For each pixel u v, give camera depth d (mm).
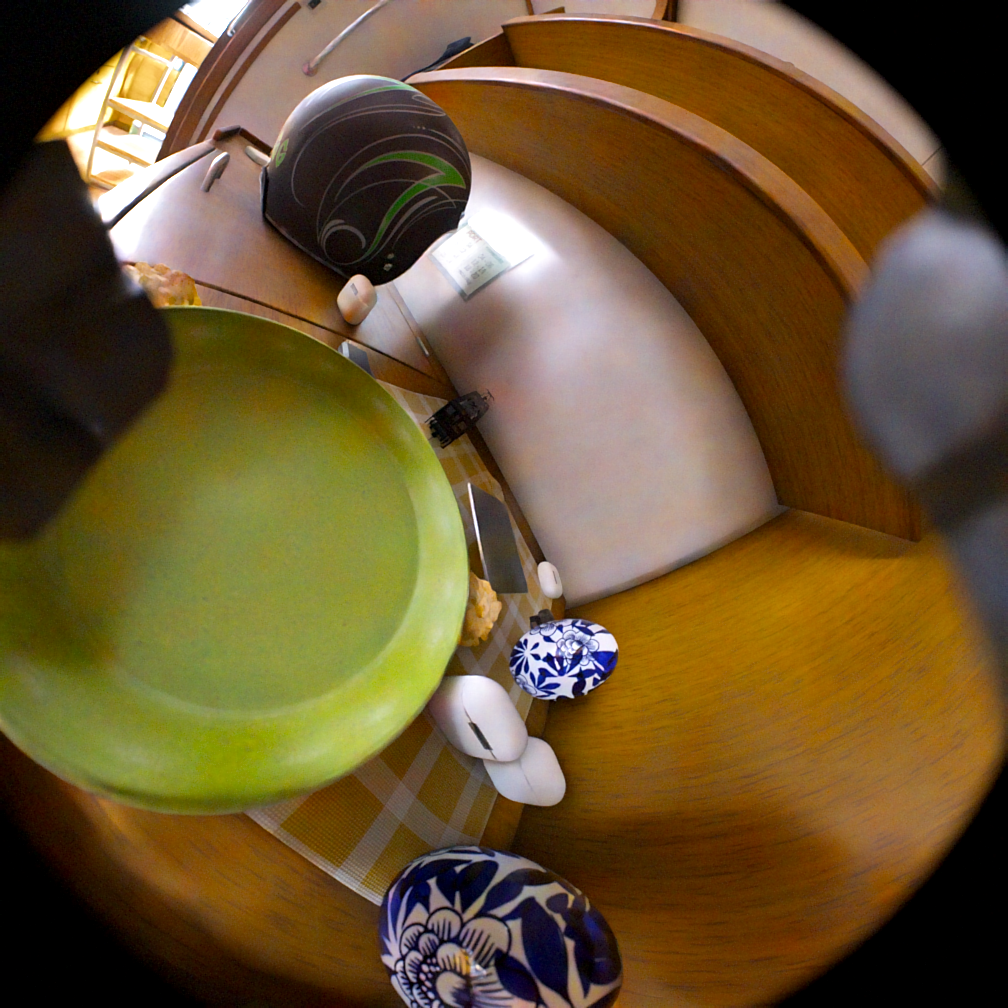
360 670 74
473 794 74
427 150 86
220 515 54
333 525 97
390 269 232
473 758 90
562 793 69
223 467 59
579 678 117
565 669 121
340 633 76
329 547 91
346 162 71
